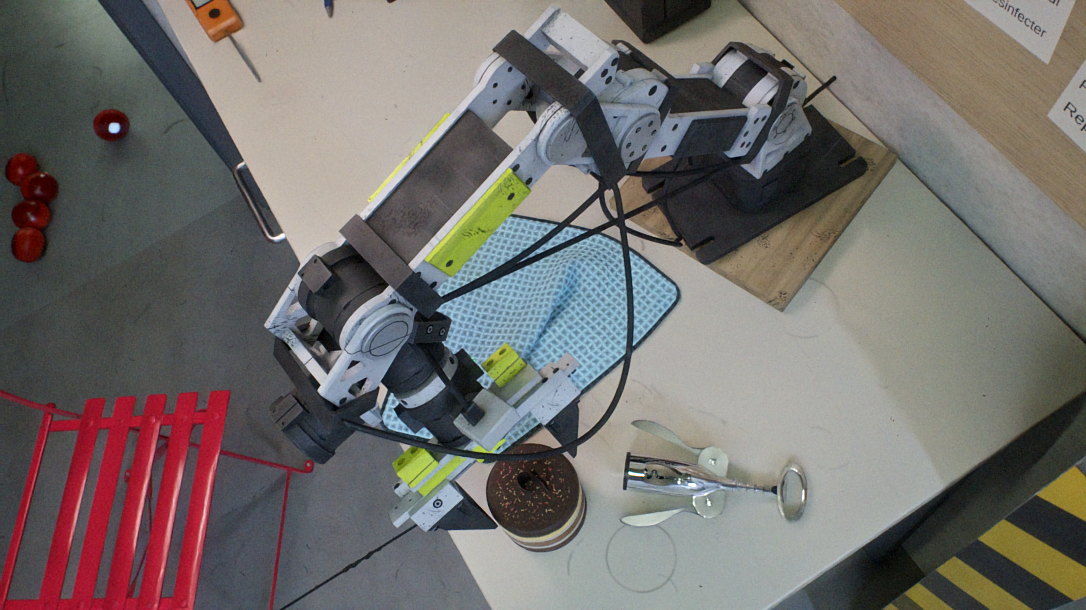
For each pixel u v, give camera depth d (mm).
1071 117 725
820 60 1043
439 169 624
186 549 1420
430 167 627
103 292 2192
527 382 751
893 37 874
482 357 953
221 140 1987
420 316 749
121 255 2233
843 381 900
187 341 2100
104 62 2531
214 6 1217
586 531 870
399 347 643
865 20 899
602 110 622
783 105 823
